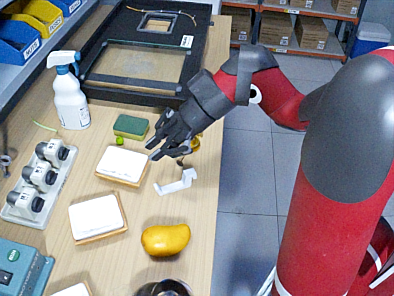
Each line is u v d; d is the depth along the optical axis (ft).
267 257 4.724
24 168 2.246
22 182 2.302
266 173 6.231
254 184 5.982
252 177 6.121
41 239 1.954
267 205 5.597
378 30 9.816
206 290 1.843
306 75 9.249
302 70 9.445
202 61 4.114
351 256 0.896
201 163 2.777
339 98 0.809
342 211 0.823
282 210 5.523
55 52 2.517
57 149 2.444
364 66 0.784
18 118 2.906
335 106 0.817
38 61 2.592
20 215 2.029
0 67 2.345
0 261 1.552
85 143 2.790
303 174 0.959
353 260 0.915
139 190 2.462
